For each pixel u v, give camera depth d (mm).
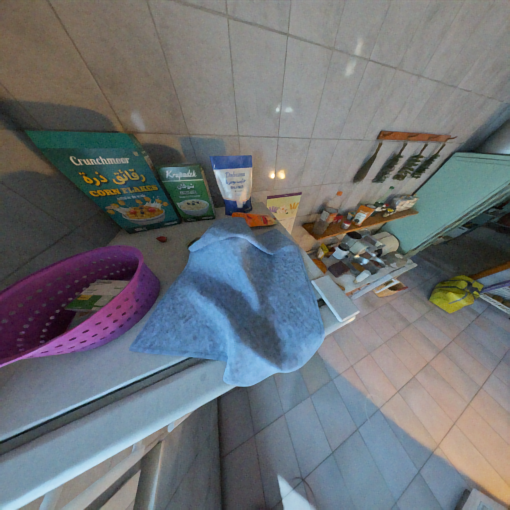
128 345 209
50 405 161
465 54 581
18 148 310
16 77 280
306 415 1100
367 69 491
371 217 1168
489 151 981
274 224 511
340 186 896
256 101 443
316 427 1056
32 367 187
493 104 872
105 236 474
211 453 844
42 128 334
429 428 1064
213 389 177
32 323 192
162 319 236
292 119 517
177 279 302
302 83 453
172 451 545
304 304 264
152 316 239
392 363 1371
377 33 433
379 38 443
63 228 359
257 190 685
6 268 256
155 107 375
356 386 1236
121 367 189
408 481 896
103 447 143
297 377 1274
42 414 156
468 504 797
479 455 977
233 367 177
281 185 717
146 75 334
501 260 2628
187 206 461
